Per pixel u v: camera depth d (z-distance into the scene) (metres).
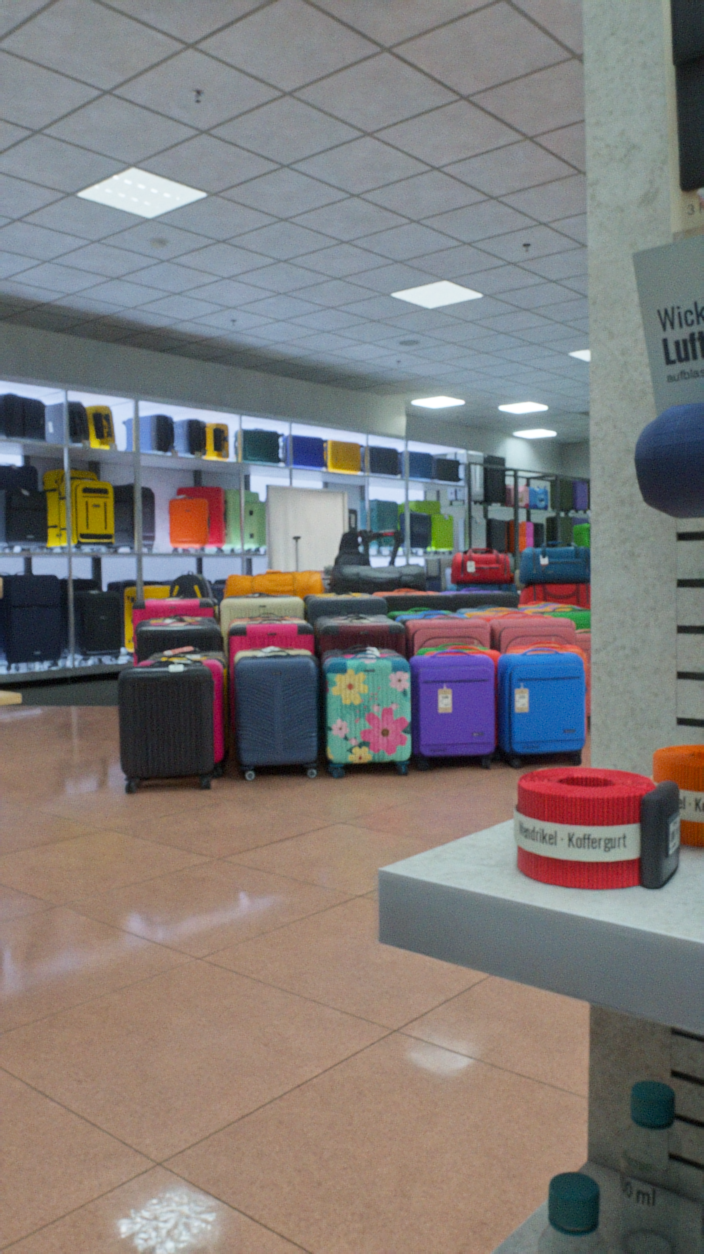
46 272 7.271
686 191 0.604
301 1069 1.816
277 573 8.153
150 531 9.419
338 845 3.350
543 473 14.459
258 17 3.940
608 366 0.727
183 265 7.190
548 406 13.634
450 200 5.998
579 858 0.510
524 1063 1.823
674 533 0.700
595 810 0.508
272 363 10.632
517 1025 1.981
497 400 13.124
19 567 8.842
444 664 4.575
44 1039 1.940
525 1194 1.425
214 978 2.242
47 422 8.637
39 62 4.245
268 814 3.801
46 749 5.307
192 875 3.030
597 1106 0.761
